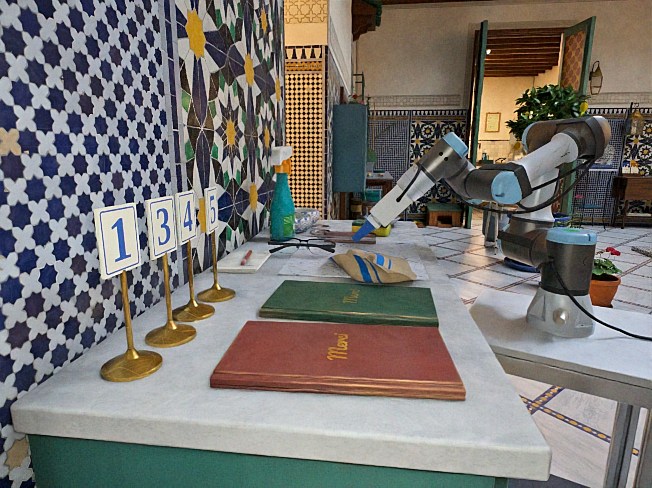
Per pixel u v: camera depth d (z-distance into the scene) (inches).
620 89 229.57
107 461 14.10
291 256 32.71
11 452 13.67
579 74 212.48
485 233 188.83
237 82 35.00
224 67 31.90
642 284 134.47
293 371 14.78
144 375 15.20
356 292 23.20
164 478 13.96
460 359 16.60
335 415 13.03
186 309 20.77
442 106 242.70
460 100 240.81
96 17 17.20
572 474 54.55
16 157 13.54
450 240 202.31
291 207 38.89
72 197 16.12
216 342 18.04
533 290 128.27
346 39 161.33
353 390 14.07
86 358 16.61
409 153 250.52
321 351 16.28
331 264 30.37
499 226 194.91
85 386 14.61
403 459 12.15
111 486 14.32
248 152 38.64
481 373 15.55
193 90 26.57
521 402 13.74
